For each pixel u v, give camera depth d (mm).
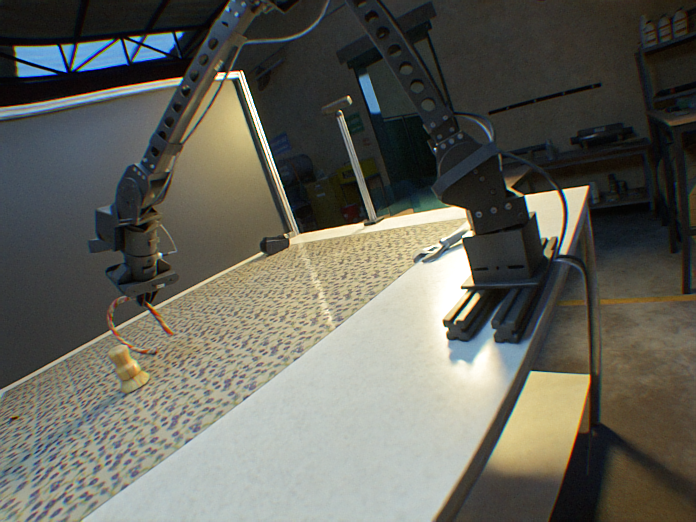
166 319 1004
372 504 245
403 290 646
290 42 4655
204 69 462
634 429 1006
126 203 524
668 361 1202
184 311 1025
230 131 1536
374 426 334
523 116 3345
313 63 4605
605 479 892
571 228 648
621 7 2364
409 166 6828
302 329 622
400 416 336
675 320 1397
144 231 554
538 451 892
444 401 335
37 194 958
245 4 422
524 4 2839
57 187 1009
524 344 374
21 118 916
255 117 1610
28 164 935
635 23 2353
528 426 998
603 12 2462
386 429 324
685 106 1636
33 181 948
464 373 366
